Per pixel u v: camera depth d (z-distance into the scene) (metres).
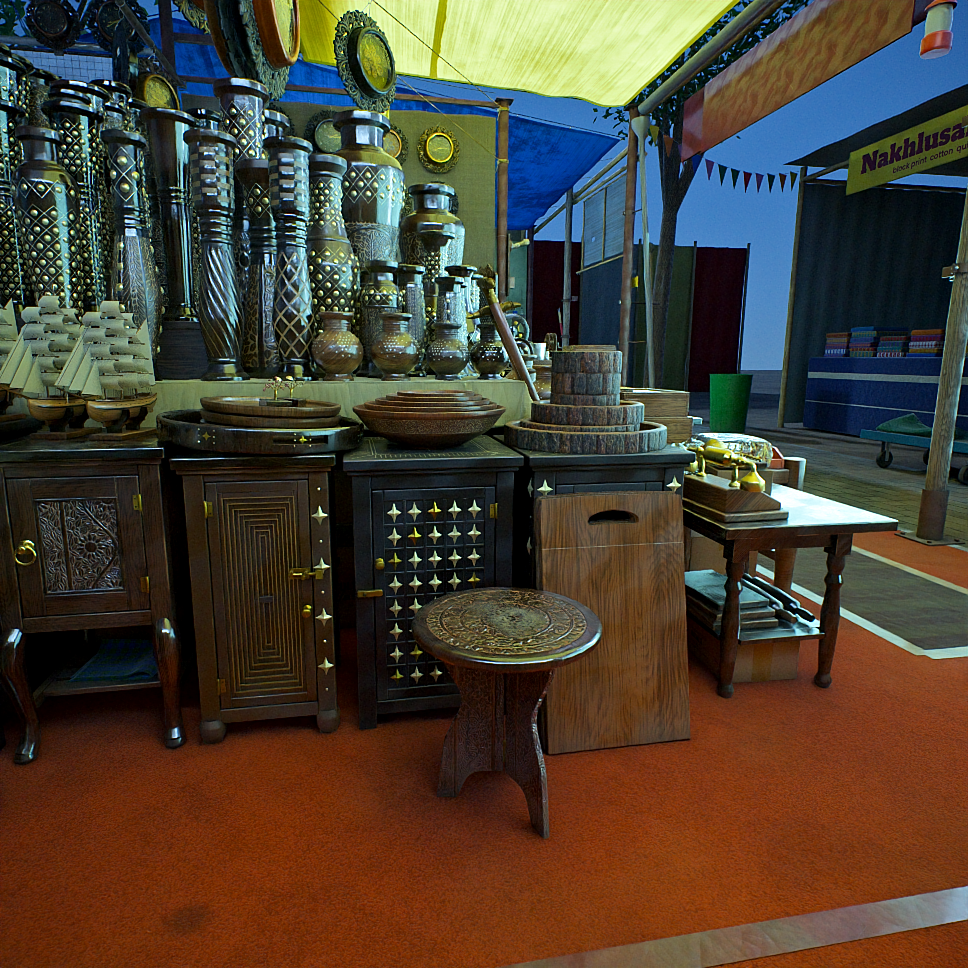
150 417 1.508
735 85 4.179
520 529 1.442
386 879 0.958
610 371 1.382
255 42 1.999
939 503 2.707
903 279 7.212
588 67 4.706
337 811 1.101
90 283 1.650
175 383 1.510
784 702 1.457
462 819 1.083
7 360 1.159
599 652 1.278
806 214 6.885
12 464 1.132
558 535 1.266
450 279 1.763
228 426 1.157
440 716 1.393
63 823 1.069
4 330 1.313
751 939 0.861
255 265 1.722
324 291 1.713
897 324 7.299
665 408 1.871
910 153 5.454
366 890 0.938
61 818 1.081
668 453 1.332
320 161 1.673
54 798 1.130
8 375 1.158
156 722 1.365
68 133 1.566
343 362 1.576
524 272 8.769
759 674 1.547
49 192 1.408
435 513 1.290
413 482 1.269
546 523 1.262
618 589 1.287
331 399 1.579
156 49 4.144
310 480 1.233
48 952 0.838
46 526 1.175
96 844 1.024
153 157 1.627
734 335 14.838
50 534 1.178
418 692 1.352
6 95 1.687
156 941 0.855
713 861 0.995
